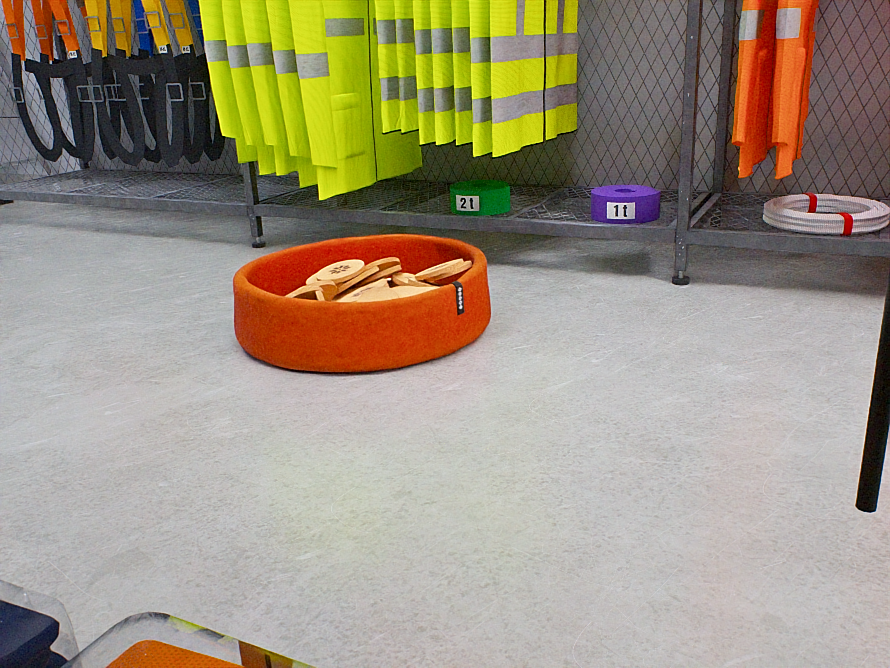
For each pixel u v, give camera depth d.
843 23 1.849
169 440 1.189
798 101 1.515
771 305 1.612
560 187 2.263
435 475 1.057
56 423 1.262
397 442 1.148
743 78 1.439
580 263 1.964
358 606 0.821
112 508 1.020
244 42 1.928
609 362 1.381
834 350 1.382
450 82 1.787
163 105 2.487
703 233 1.709
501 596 0.825
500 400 1.261
